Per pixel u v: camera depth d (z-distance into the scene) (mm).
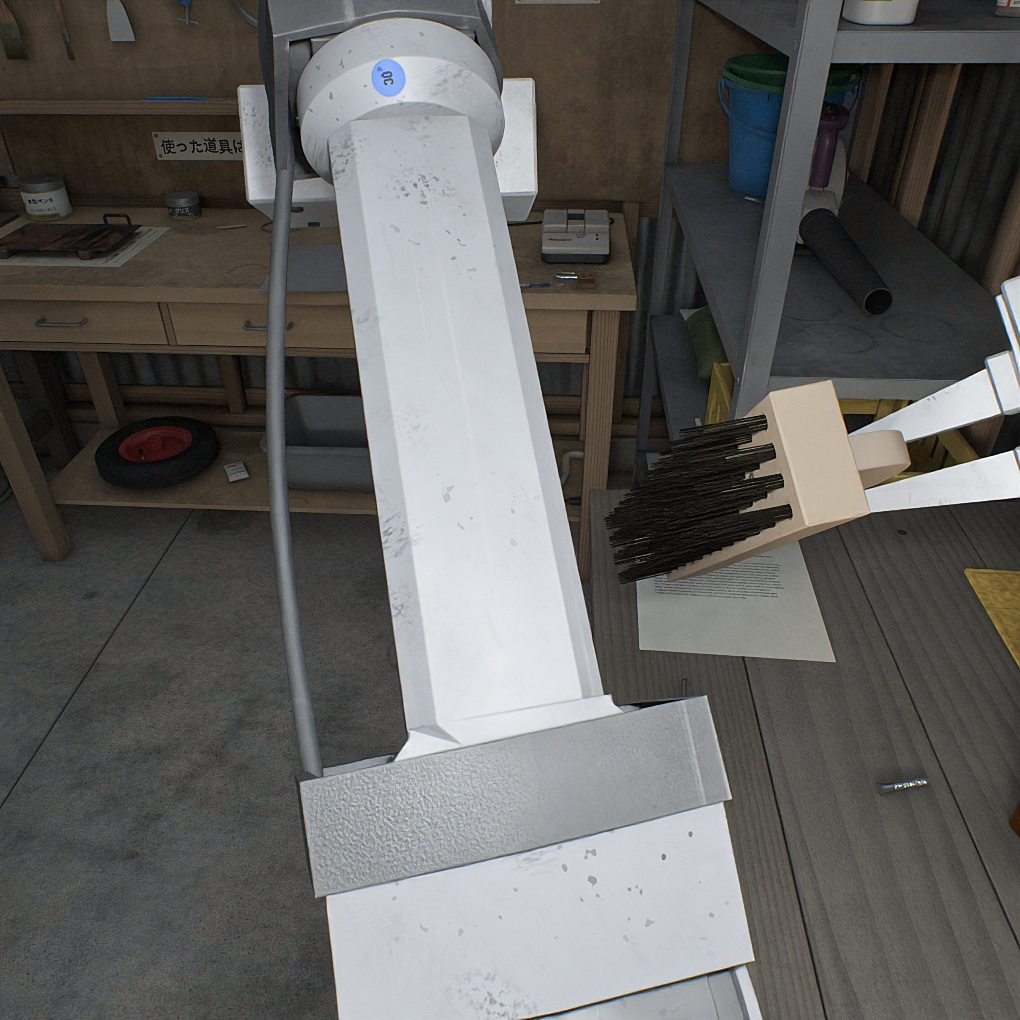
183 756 1771
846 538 1070
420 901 156
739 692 858
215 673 1968
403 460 181
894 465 364
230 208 2338
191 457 2310
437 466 182
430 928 155
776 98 1679
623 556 548
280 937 1453
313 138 219
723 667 887
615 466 2672
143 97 2101
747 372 1094
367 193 202
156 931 1463
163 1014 1351
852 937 650
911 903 672
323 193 370
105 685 1939
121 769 1745
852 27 895
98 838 1614
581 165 2151
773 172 968
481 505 180
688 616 952
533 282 1786
